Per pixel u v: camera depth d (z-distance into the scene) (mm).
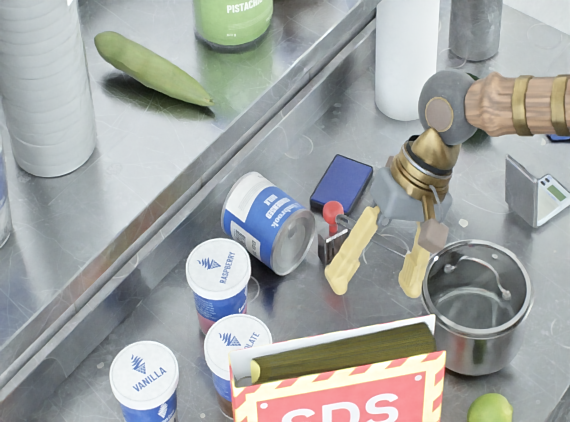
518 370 1799
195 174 1373
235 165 1998
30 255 1273
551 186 2034
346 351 1437
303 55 1478
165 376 1673
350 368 1410
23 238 1289
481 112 1263
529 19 2350
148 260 1881
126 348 1705
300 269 1942
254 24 1472
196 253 1822
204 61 1474
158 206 1334
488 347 1740
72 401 1783
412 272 1419
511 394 1770
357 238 1353
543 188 2029
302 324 1869
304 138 2142
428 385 1454
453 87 1280
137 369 1682
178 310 1893
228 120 1403
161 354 1698
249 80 1448
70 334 1778
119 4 1555
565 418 1937
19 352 1219
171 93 1415
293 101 2097
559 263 1935
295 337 1853
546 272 1923
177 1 1555
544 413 1746
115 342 1855
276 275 1935
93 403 1780
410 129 2150
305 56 1481
